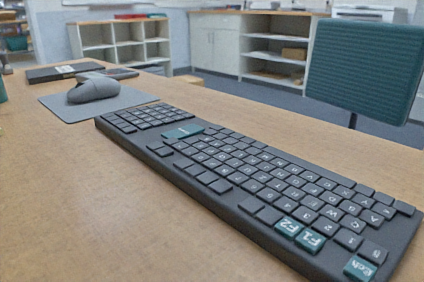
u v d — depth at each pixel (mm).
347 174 310
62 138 398
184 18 4032
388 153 354
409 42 714
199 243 220
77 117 467
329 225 211
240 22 3419
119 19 3218
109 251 211
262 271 195
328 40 926
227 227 236
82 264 199
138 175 309
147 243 219
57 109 507
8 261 198
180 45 4148
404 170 316
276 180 270
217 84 3636
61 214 249
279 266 199
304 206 237
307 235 199
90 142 385
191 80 2103
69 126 439
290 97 3127
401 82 750
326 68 952
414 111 2395
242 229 227
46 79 718
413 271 190
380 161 336
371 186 288
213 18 3699
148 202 267
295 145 376
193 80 2103
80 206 260
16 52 5706
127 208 258
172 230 233
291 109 2759
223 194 253
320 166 326
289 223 211
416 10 2133
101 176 307
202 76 4060
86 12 3072
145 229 234
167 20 3488
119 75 711
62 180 299
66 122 448
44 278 186
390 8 2272
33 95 609
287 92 3311
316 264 181
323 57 955
